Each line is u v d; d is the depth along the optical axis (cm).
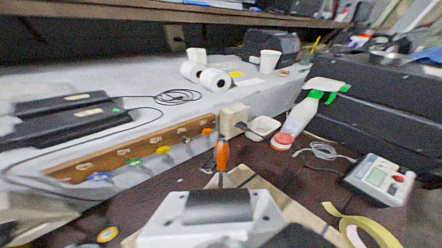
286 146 45.2
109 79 39.8
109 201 31.2
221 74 34.1
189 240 10.5
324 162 44.4
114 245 25.6
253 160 42.9
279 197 34.6
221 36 81.3
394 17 461.5
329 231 29.8
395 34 148.3
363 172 35.4
